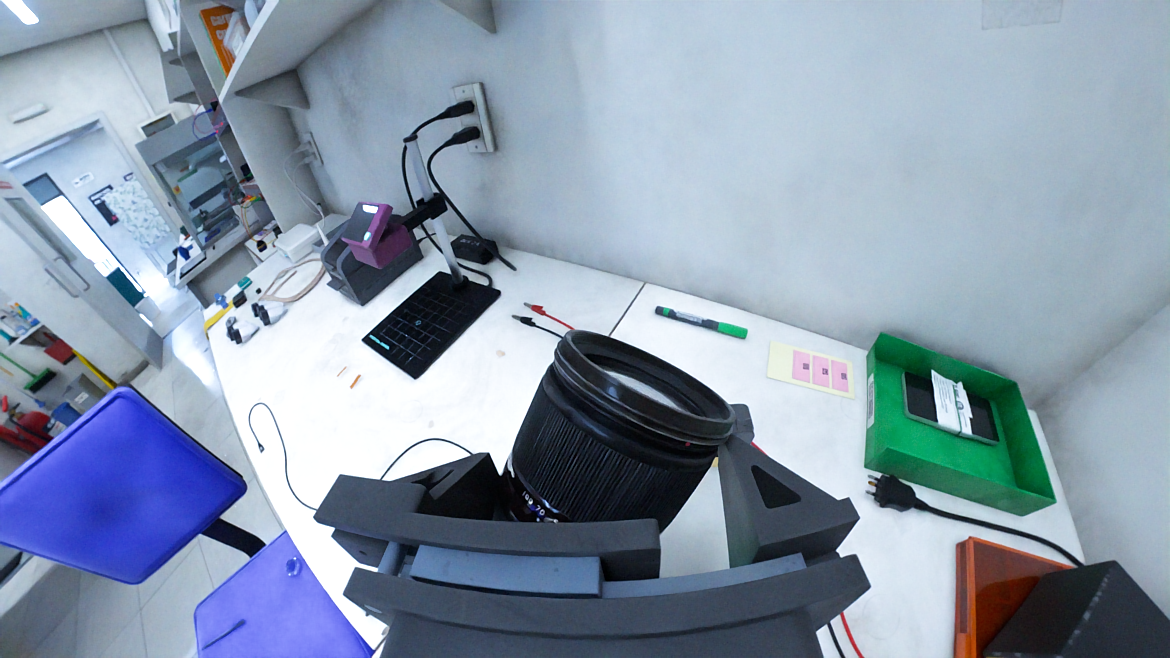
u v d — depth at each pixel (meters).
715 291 0.496
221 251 1.042
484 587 0.054
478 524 0.066
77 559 0.198
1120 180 0.104
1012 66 0.126
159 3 0.818
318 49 0.543
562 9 0.320
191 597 0.651
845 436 0.320
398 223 0.436
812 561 0.076
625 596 0.055
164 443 0.322
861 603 0.193
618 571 0.062
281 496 0.322
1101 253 0.138
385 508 0.070
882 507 0.247
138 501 0.288
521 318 0.511
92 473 0.227
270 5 0.234
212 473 0.399
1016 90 0.134
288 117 0.804
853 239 0.330
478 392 0.431
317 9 0.307
